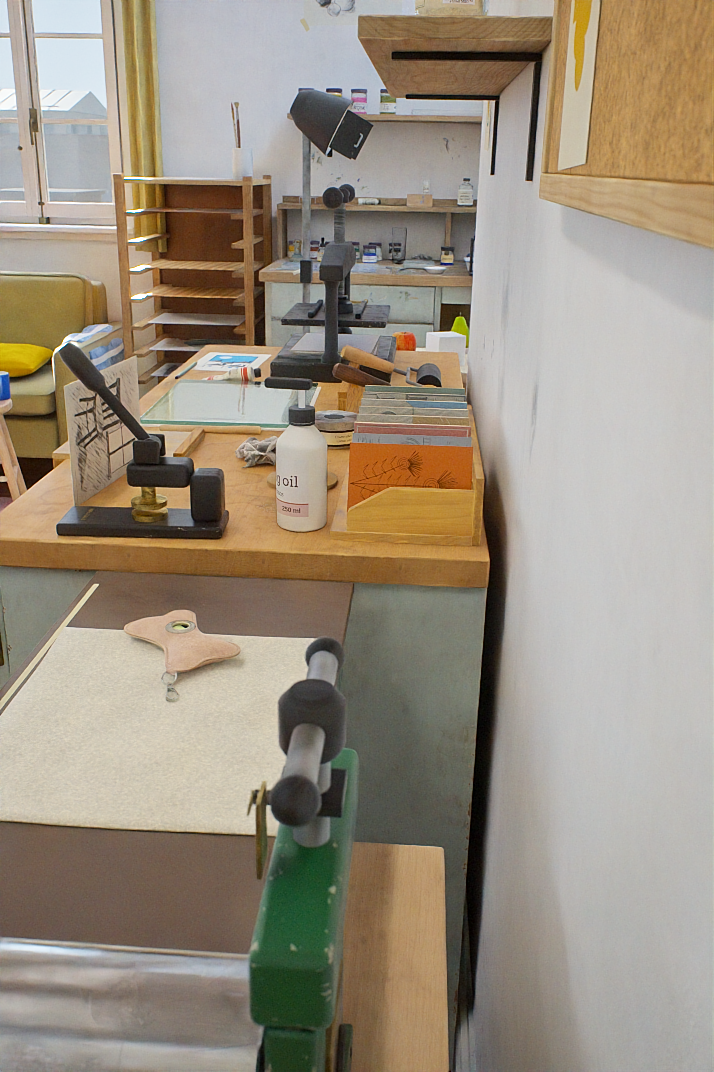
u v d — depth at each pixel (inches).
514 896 38.55
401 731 49.21
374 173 174.99
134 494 52.85
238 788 29.58
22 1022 17.39
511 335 50.08
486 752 54.48
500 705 47.55
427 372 72.64
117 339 174.46
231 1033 17.20
